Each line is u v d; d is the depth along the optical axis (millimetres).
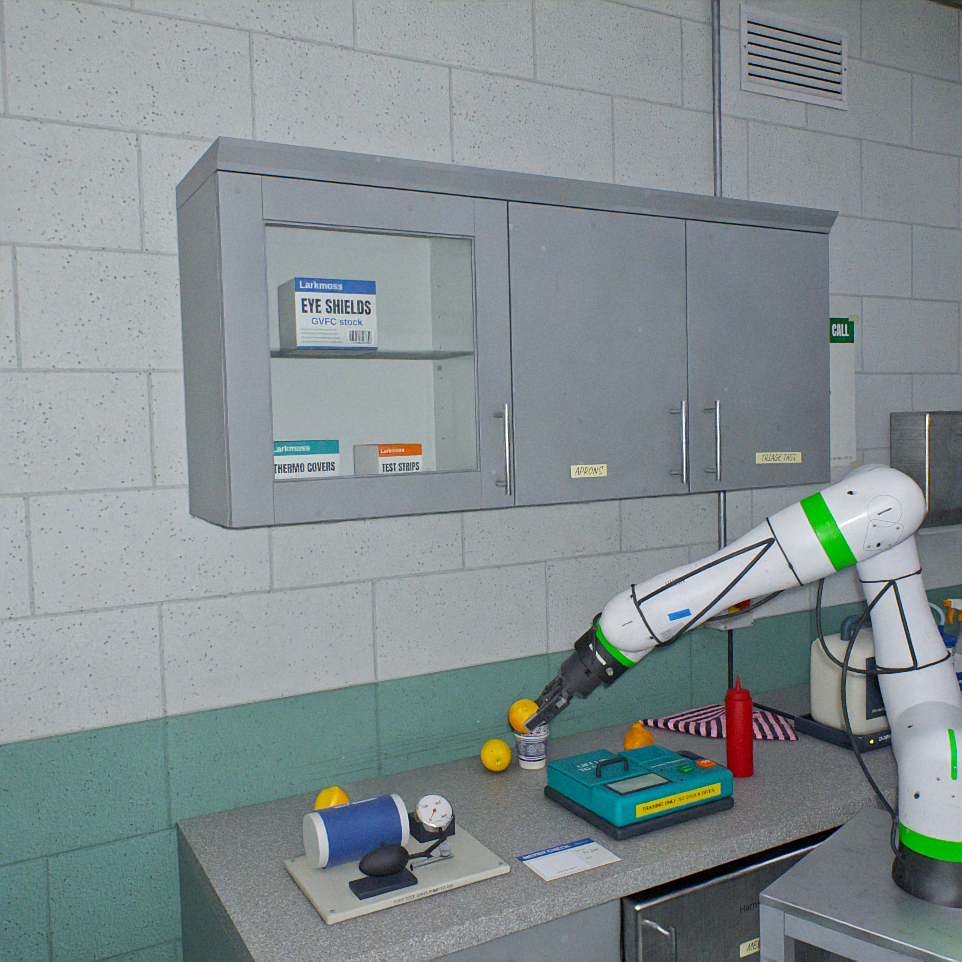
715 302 2012
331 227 1601
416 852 1625
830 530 1426
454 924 1414
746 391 2064
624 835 1679
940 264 2877
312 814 1573
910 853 1440
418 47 2022
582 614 2281
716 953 1667
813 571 1452
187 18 1794
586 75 2232
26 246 1675
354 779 2010
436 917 1436
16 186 1662
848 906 1400
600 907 1590
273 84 1875
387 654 2036
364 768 2020
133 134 1754
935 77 2841
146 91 1761
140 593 1787
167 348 1795
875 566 1595
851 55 2662
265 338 1548
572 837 1699
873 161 2719
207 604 1848
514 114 2142
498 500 1772
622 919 1613
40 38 1673
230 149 1494
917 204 2817
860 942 1343
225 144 1486
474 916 1436
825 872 1506
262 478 1554
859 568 1627
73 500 1724
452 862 1585
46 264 1689
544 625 2229
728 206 1997
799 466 2150
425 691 2084
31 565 1697
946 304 2898
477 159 2100
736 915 1687
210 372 1607
